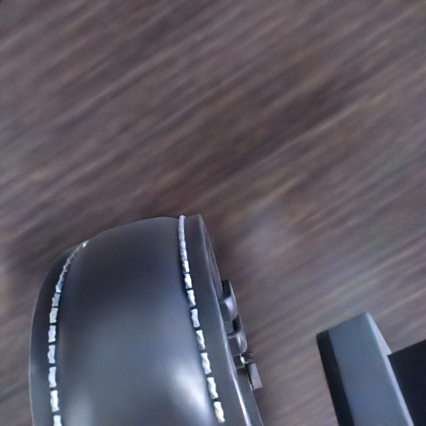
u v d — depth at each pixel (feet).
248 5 0.285
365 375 0.225
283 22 0.290
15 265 0.333
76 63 0.291
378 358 0.228
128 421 0.190
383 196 0.330
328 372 0.235
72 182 0.315
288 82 0.302
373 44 0.297
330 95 0.306
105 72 0.294
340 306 0.358
